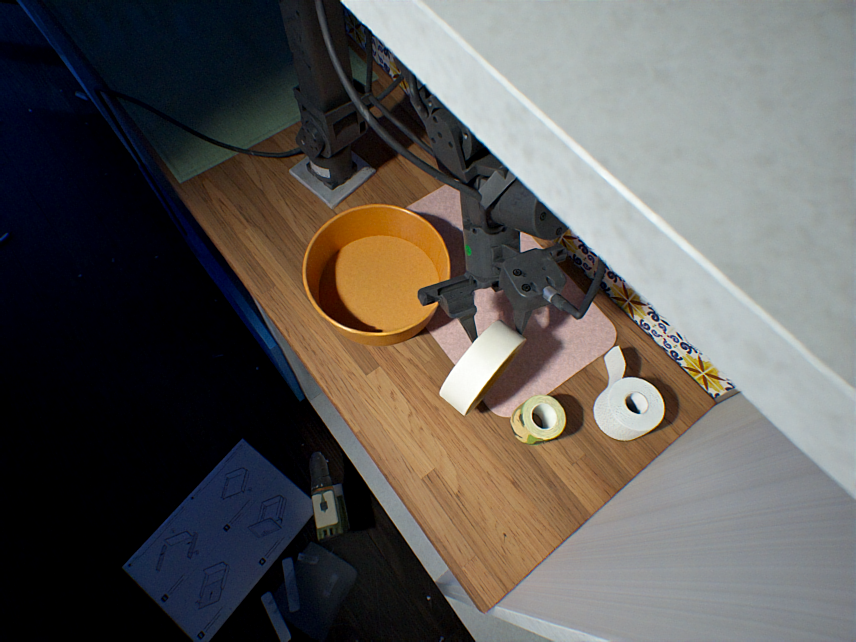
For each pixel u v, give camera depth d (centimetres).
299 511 149.3
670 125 10.0
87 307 172.0
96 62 88.8
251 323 119.2
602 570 40.1
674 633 23.3
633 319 72.9
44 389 161.1
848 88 10.5
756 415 47.6
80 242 181.3
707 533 30.9
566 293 74.1
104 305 172.5
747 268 8.9
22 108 203.1
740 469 37.0
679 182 9.5
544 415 65.5
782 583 20.7
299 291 73.5
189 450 155.1
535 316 72.6
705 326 9.7
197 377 163.8
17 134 198.3
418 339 71.2
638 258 10.1
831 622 17.2
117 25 92.3
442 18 11.0
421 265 74.2
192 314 172.1
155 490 150.6
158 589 140.9
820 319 8.5
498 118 11.1
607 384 69.4
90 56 89.3
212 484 151.6
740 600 21.8
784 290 8.7
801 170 9.7
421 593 142.1
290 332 71.1
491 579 60.0
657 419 62.6
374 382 68.6
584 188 10.2
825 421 8.7
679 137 9.9
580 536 57.7
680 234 9.1
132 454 154.3
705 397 69.1
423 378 69.0
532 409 62.3
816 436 9.0
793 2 11.4
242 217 78.0
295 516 148.7
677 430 67.3
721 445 47.3
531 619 43.8
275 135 84.2
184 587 141.3
